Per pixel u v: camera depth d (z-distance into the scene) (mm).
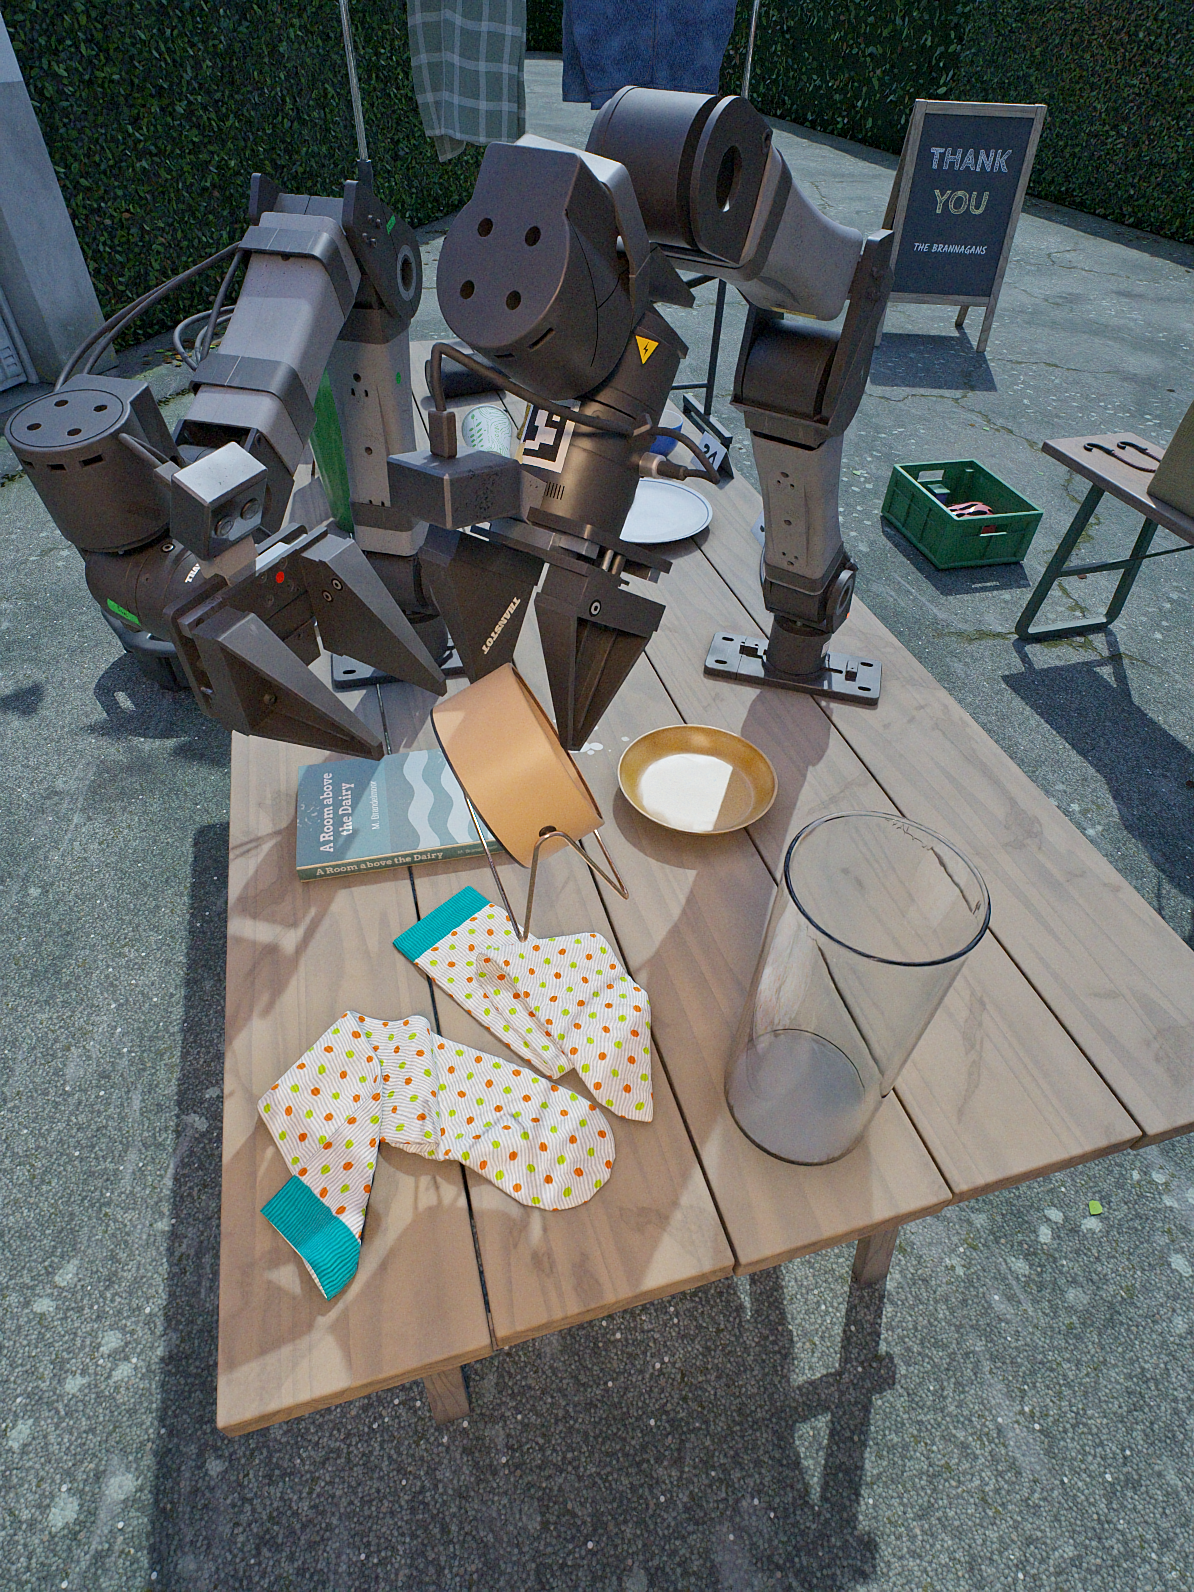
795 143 9308
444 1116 564
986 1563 970
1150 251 5910
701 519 1168
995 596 2509
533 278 314
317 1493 999
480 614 456
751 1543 978
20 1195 1230
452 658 925
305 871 699
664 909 698
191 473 400
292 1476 1010
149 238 3777
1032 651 2306
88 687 2085
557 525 382
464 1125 559
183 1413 1051
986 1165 554
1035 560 2673
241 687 440
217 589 443
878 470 3132
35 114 3176
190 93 3790
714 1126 568
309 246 562
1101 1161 1308
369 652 495
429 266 5082
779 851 748
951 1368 1107
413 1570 953
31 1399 1056
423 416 1445
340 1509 990
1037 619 2424
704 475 392
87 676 2116
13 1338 1103
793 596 832
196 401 543
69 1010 1447
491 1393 1074
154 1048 1401
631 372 384
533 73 14724
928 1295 1168
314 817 736
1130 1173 1295
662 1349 1114
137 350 3873
